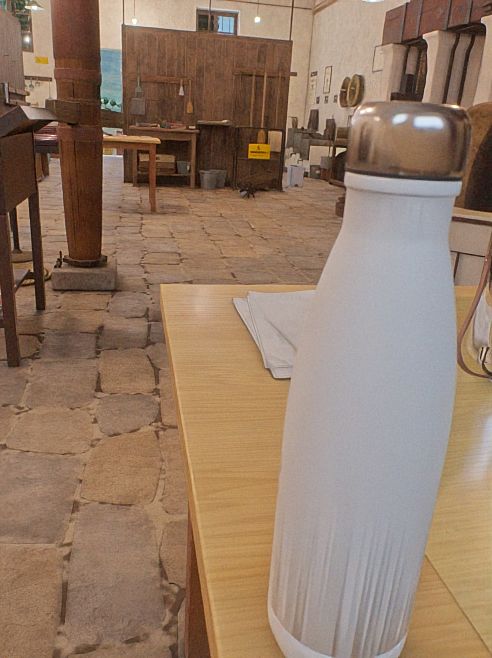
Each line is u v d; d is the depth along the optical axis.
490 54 4.989
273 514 0.374
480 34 5.709
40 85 12.287
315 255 4.513
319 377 0.213
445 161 0.185
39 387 2.070
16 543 1.324
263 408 0.513
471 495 0.406
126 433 1.812
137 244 4.502
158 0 12.139
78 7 2.779
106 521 1.409
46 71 12.214
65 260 3.271
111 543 1.338
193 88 8.382
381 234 0.197
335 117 11.518
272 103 8.669
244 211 6.559
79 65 2.870
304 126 13.612
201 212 6.287
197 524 0.363
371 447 0.208
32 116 2.004
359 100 10.130
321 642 0.244
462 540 0.360
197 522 0.364
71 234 3.199
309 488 0.226
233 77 8.432
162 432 1.831
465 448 0.467
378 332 0.199
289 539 0.243
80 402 1.980
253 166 8.953
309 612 0.243
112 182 8.583
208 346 0.647
